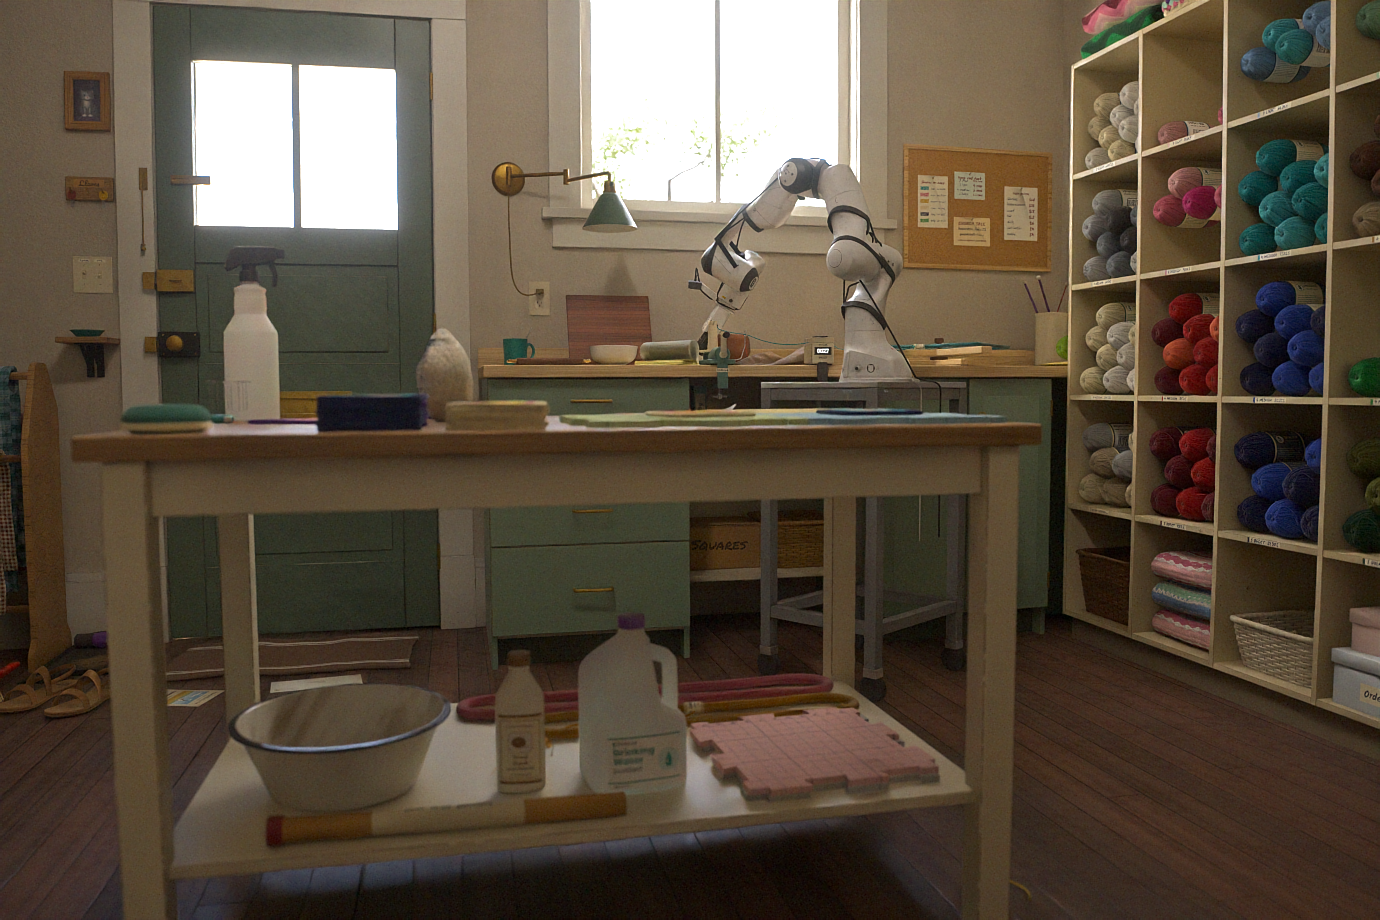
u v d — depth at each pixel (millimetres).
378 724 1651
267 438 1216
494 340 3470
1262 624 2502
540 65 3447
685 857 1769
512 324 3480
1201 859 1734
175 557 3268
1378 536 2202
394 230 3358
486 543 3245
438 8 3343
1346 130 2233
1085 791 2041
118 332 3207
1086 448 3270
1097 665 2972
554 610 2973
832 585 2063
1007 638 1474
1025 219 3867
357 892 1641
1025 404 3268
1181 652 2754
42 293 3150
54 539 3076
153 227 3193
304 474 1261
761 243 3638
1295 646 2395
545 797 1487
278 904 1599
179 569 3273
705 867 1731
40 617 2955
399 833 1351
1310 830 1838
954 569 2902
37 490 2955
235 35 3212
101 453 1176
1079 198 3210
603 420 1355
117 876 1683
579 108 3465
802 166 2879
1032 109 3861
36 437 2955
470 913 1576
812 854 1777
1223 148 2561
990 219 3838
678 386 3014
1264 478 2487
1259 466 2543
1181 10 2695
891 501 3187
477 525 3496
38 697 2629
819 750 1621
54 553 3074
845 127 3770
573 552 2975
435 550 3451
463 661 3057
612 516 2994
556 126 3452
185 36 3178
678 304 3604
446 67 3361
